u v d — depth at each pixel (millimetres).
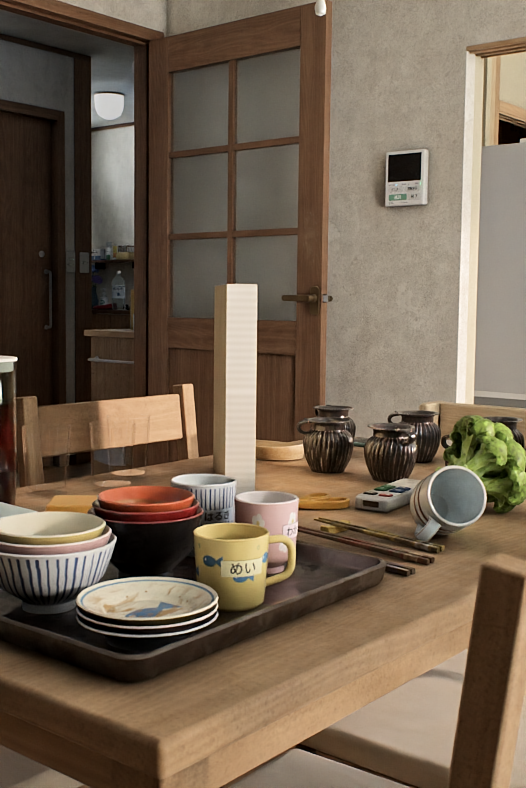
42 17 3869
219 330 1711
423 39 3495
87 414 1927
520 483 1450
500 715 695
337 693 979
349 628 960
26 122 5995
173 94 4127
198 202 4070
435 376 3547
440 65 3460
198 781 795
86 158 6303
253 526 1039
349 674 893
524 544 1302
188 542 1080
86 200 6325
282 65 3741
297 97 3703
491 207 3959
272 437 3875
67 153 6191
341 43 3710
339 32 3713
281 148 3768
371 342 3708
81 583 956
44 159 6117
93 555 953
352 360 3766
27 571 934
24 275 6057
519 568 690
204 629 933
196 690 804
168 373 4235
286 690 820
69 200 6227
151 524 1042
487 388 4017
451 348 3500
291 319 3785
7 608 989
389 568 1157
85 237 6338
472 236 3514
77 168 6252
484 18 3347
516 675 695
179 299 4175
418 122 3528
